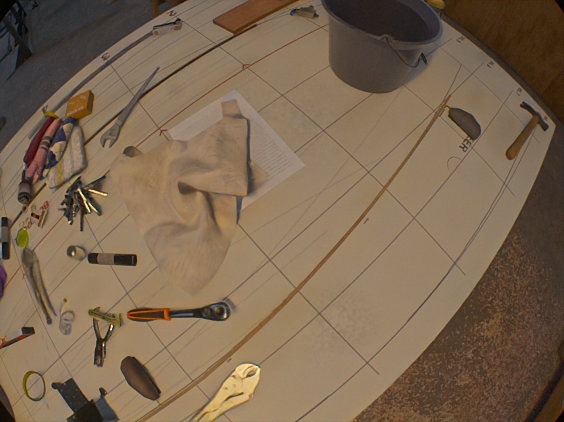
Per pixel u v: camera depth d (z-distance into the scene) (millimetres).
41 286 588
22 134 762
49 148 653
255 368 541
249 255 631
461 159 702
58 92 812
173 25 847
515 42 1675
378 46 582
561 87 1527
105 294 600
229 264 625
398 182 680
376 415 1172
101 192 664
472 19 1885
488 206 660
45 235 643
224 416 519
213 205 660
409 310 588
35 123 773
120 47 862
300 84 772
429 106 755
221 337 576
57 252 629
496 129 738
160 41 856
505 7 1503
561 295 1297
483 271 609
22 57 2037
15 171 713
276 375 551
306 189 676
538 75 1683
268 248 635
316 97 757
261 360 562
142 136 729
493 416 1099
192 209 611
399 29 732
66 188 686
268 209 662
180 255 568
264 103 752
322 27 857
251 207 664
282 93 762
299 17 876
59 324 558
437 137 722
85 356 548
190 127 730
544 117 769
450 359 1245
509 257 1402
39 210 656
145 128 737
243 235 644
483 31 1885
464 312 1320
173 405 523
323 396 535
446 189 675
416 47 571
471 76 806
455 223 647
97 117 759
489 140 724
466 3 1802
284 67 794
